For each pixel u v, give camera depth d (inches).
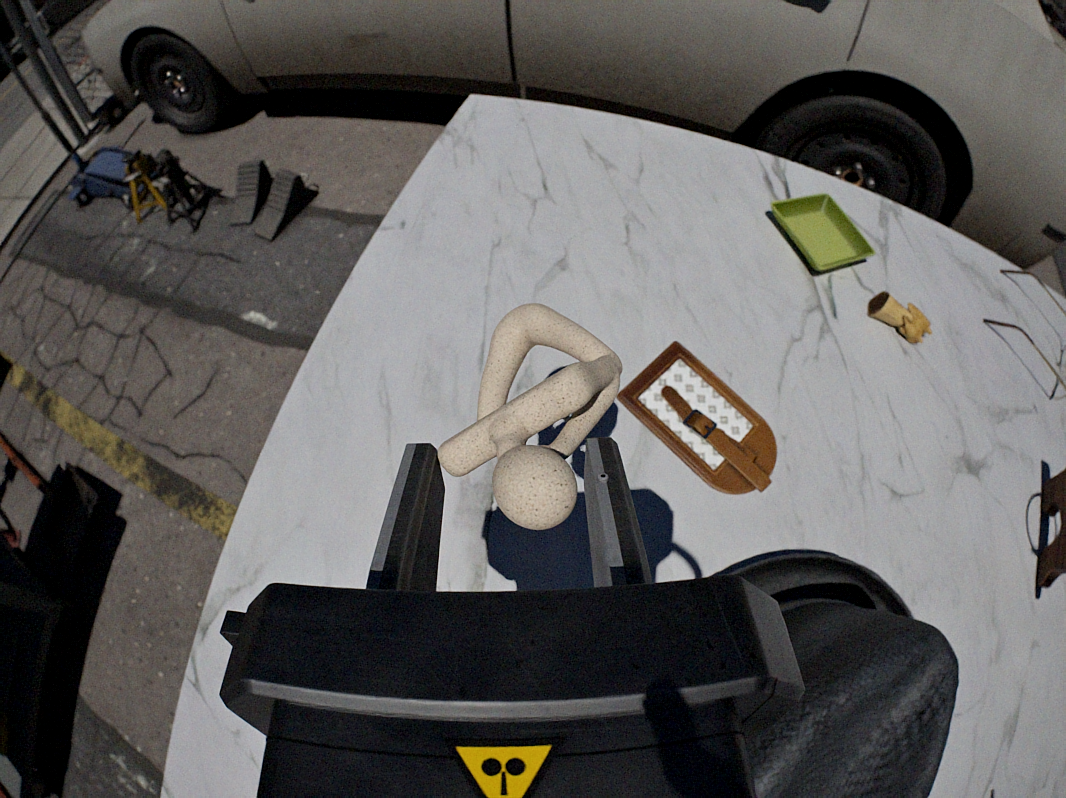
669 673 2.89
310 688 2.78
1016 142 29.46
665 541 12.75
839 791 6.56
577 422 5.77
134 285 54.75
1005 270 16.81
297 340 49.85
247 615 3.54
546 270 16.40
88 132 74.74
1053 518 12.08
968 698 9.91
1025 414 13.98
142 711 32.82
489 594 3.44
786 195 18.23
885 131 39.08
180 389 47.73
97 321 52.58
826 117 40.56
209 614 11.73
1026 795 7.42
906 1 25.42
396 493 5.00
